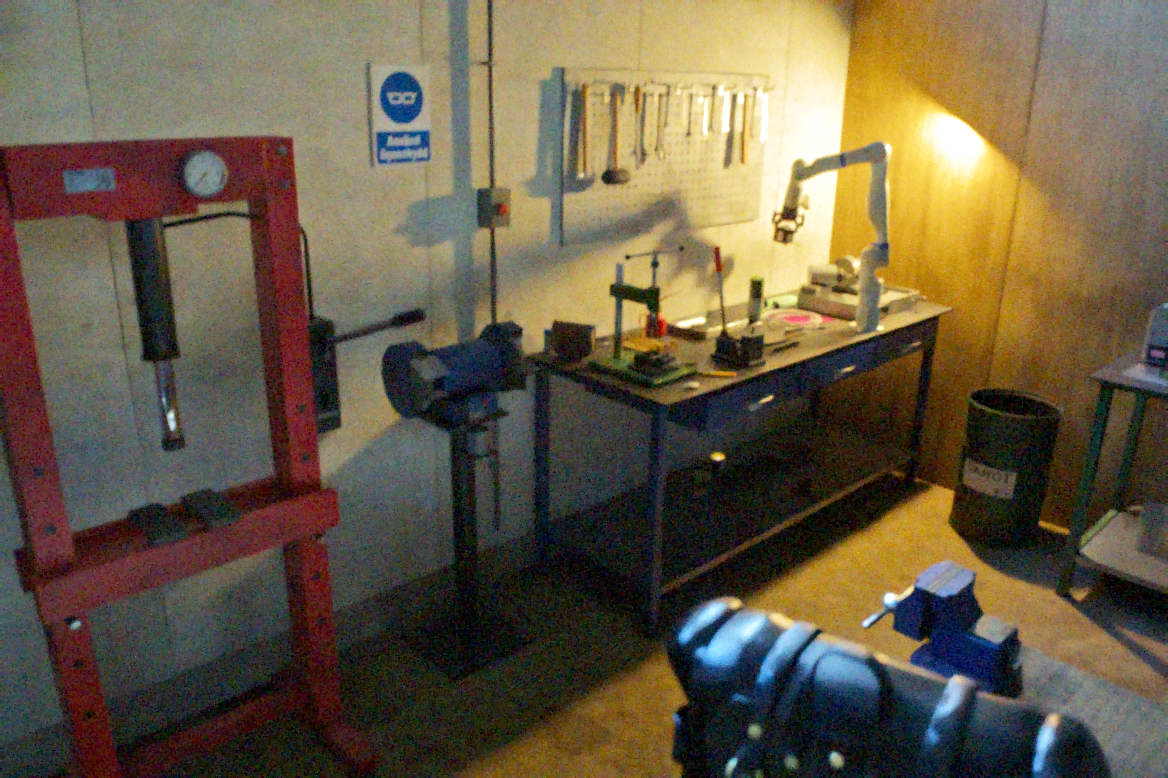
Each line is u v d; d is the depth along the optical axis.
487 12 2.775
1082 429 3.800
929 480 4.390
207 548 2.160
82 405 2.262
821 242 4.468
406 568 3.137
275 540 2.285
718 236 3.887
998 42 3.722
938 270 4.134
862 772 0.765
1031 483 3.680
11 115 1.998
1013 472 3.665
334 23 2.475
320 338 2.284
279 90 2.416
